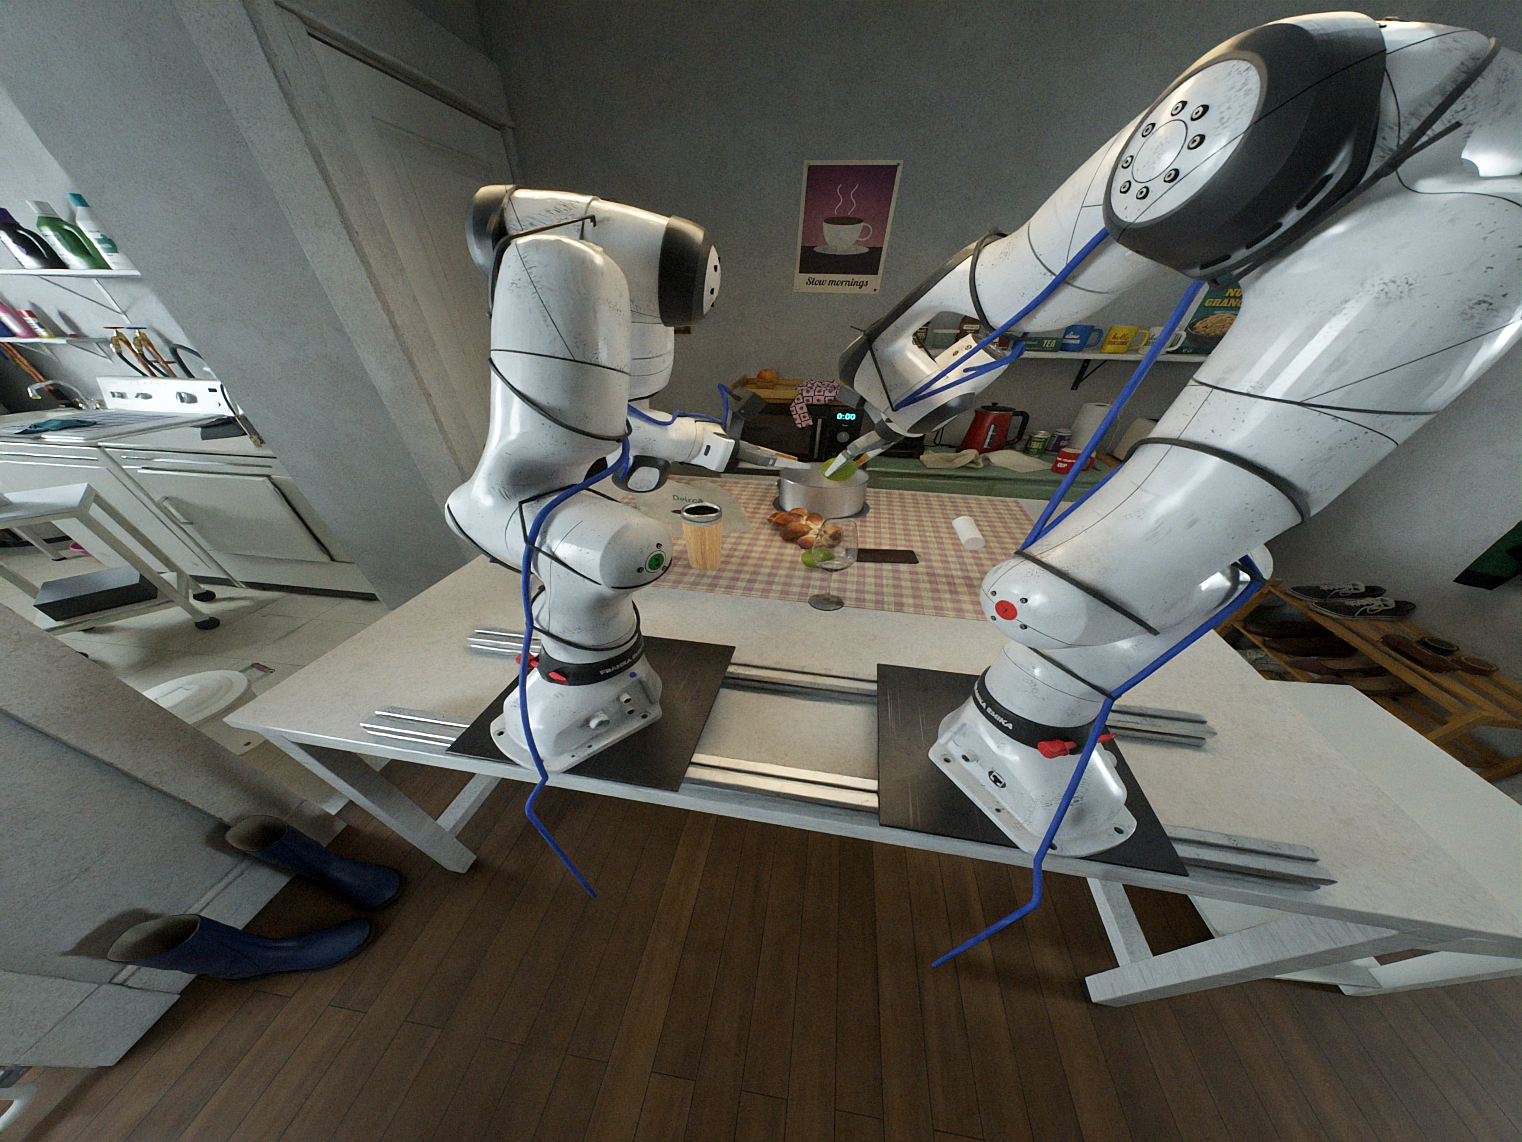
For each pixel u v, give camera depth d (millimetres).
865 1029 945
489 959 1038
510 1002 974
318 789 1392
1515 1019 972
